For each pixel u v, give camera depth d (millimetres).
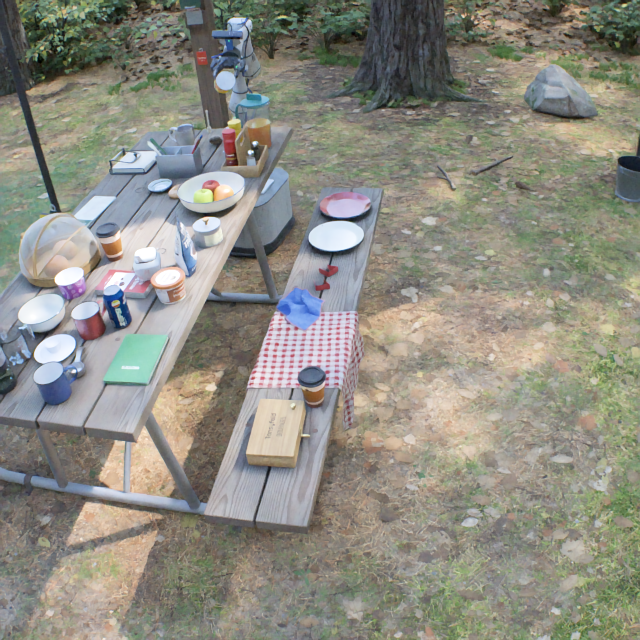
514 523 2104
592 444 2324
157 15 8180
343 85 5453
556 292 3047
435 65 4930
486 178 3989
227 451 1897
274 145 2790
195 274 2066
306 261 2628
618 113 4738
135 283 2018
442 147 4380
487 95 5124
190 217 2357
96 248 2172
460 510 2170
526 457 2313
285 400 1969
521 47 6093
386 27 4846
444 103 5023
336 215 2874
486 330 2881
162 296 1936
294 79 5756
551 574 1934
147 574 2065
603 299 2976
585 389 2546
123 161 2728
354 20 6060
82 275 2012
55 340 1823
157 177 2653
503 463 2305
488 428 2443
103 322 1866
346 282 2495
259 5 6933
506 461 2312
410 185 3978
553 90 4661
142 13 8632
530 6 7378
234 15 6449
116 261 2172
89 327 1823
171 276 1945
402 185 3985
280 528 1702
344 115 4956
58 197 4324
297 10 6912
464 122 4705
